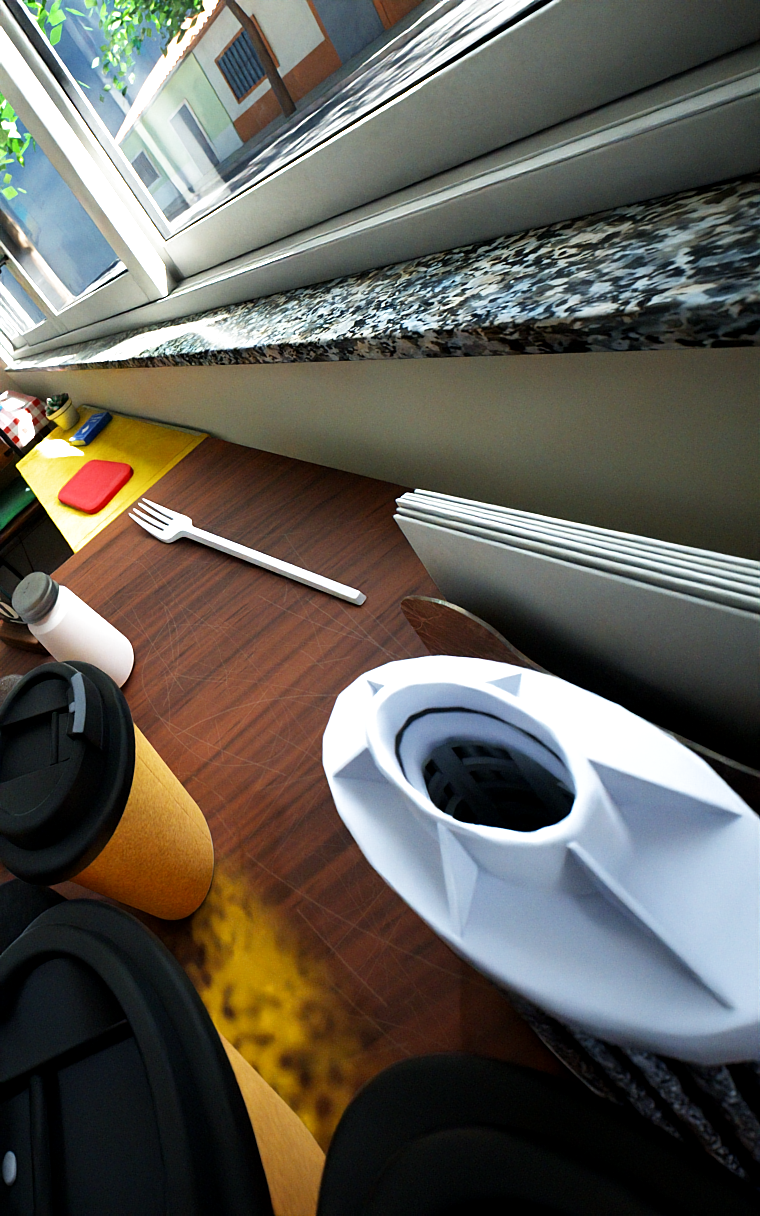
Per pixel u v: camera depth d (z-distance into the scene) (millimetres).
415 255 249
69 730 172
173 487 458
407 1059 81
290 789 201
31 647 405
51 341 1114
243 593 299
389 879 87
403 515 155
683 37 157
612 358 180
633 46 166
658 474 198
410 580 230
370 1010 143
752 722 105
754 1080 70
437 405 266
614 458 208
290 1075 145
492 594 146
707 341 131
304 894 173
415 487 339
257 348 315
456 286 209
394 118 242
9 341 1858
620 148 163
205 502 402
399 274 251
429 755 104
